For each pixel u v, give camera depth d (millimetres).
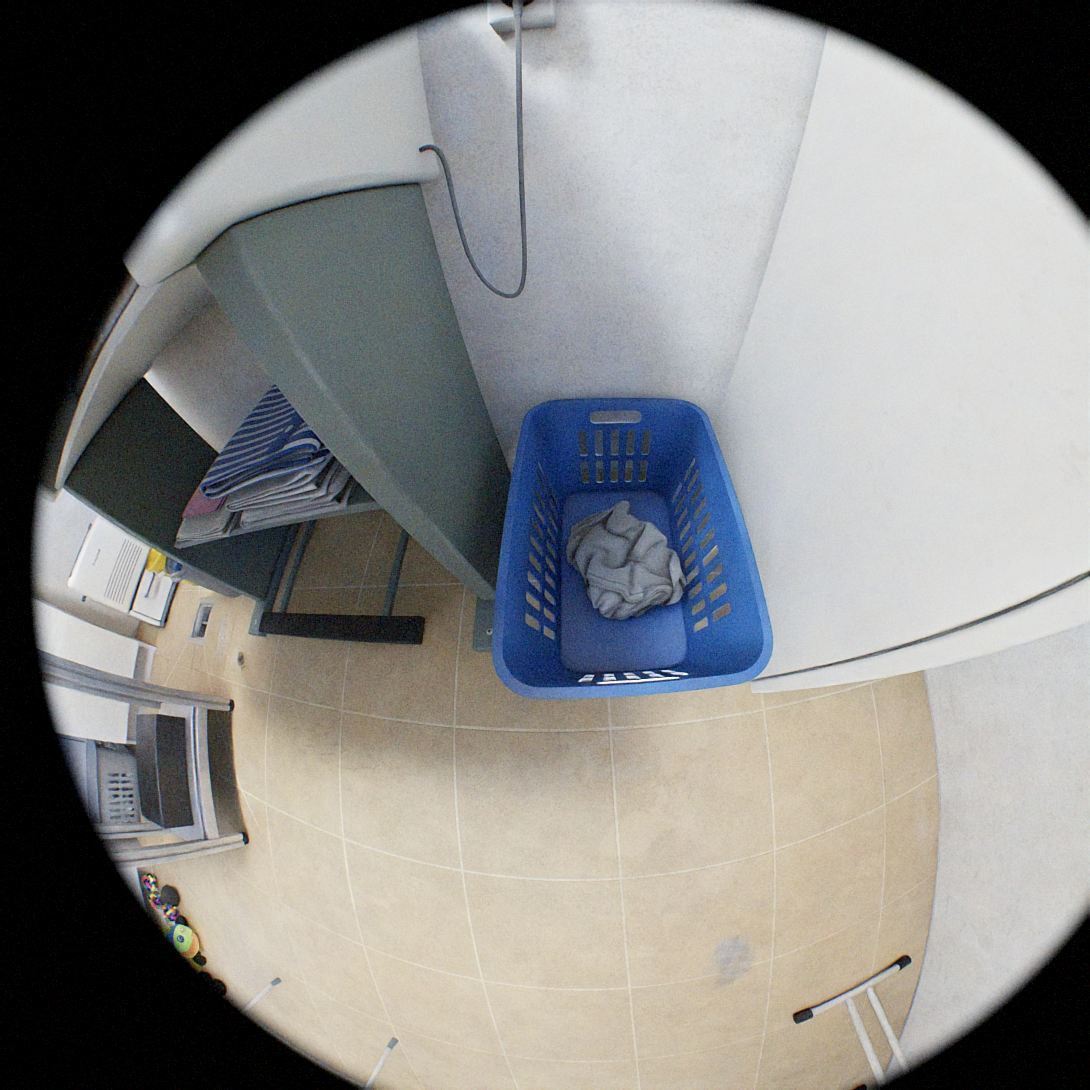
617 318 449
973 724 405
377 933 277
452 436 393
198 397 280
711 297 407
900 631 222
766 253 318
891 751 513
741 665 383
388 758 490
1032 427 80
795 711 570
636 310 435
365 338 182
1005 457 107
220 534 288
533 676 397
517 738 538
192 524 279
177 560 297
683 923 368
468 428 447
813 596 369
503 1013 216
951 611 166
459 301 375
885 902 326
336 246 105
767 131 130
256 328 86
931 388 157
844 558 306
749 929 349
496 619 371
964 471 145
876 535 254
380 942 265
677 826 471
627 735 551
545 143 165
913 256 114
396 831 419
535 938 341
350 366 174
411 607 641
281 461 233
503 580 394
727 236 301
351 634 514
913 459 195
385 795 452
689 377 574
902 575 222
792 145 141
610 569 570
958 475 151
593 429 618
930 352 145
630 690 341
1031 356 63
